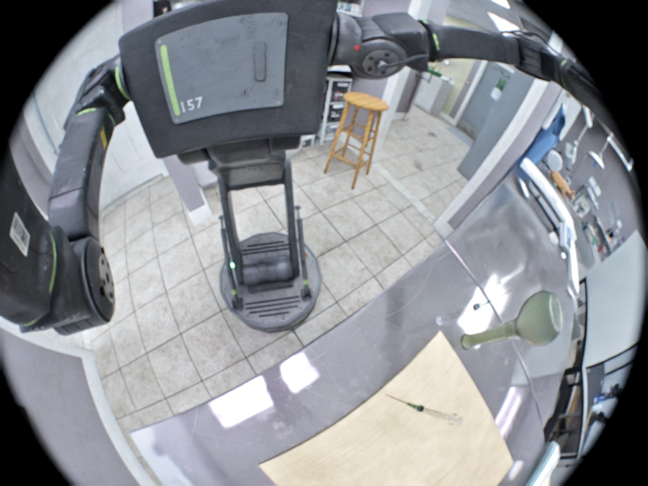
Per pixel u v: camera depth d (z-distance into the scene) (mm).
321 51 161
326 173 1722
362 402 201
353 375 216
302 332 1106
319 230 1426
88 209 114
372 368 222
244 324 1086
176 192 1477
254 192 1533
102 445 324
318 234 1410
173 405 793
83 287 91
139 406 722
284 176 724
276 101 220
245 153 346
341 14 122
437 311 263
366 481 145
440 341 238
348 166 1807
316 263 1029
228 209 724
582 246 798
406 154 2093
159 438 139
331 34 139
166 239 1264
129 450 501
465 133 3165
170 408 780
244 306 890
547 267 358
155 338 954
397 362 227
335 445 171
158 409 754
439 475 140
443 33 110
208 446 152
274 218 1434
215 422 170
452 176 2060
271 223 1412
